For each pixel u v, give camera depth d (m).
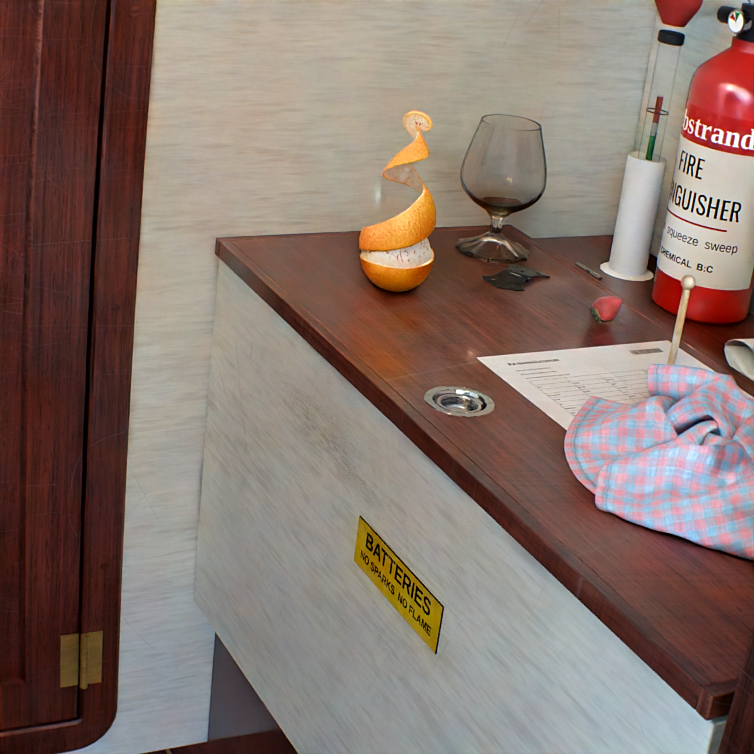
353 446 1.290
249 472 1.509
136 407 1.570
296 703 1.453
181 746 1.788
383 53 1.529
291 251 1.509
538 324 1.401
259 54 1.468
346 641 1.337
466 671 1.145
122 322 1.510
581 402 1.246
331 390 1.320
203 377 1.592
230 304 1.517
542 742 1.054
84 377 1.518
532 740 1.066
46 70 1.368
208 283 1.549
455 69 1.574
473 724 1.142
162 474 1.618
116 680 1.691
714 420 1.159
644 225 1.593
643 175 1.570
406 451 1.204
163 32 1.414
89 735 1.705
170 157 1.471
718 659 0.908
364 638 1.303
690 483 1.082
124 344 1.521
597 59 1.649
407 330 1.349
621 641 0.959
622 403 1.244
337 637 1.353
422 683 1.212
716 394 1.196
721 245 1.472
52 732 1.680
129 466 1.596
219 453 1.580
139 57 1.402
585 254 1.670
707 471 1.086
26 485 1.538
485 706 1.123
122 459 1.575
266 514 1.478
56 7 1.347
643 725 0.943
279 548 1.456
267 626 1.503
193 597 1.704
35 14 1.350
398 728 1.258
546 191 1.692
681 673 0.894
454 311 1.406
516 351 1.333
